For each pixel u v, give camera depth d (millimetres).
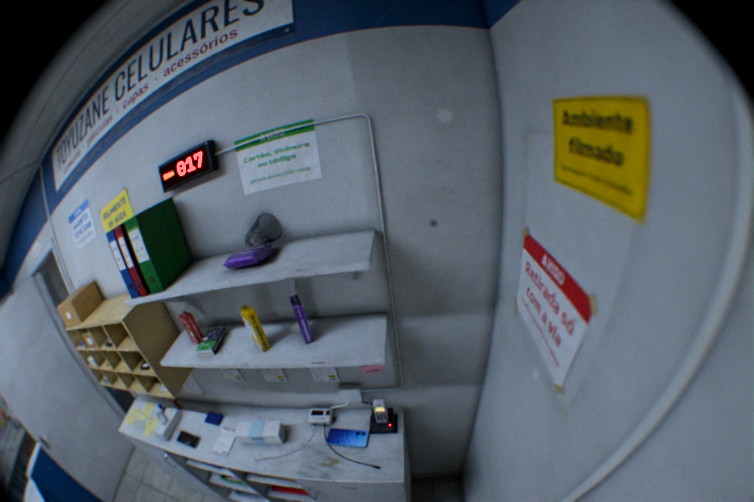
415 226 755
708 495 71
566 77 249
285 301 906
